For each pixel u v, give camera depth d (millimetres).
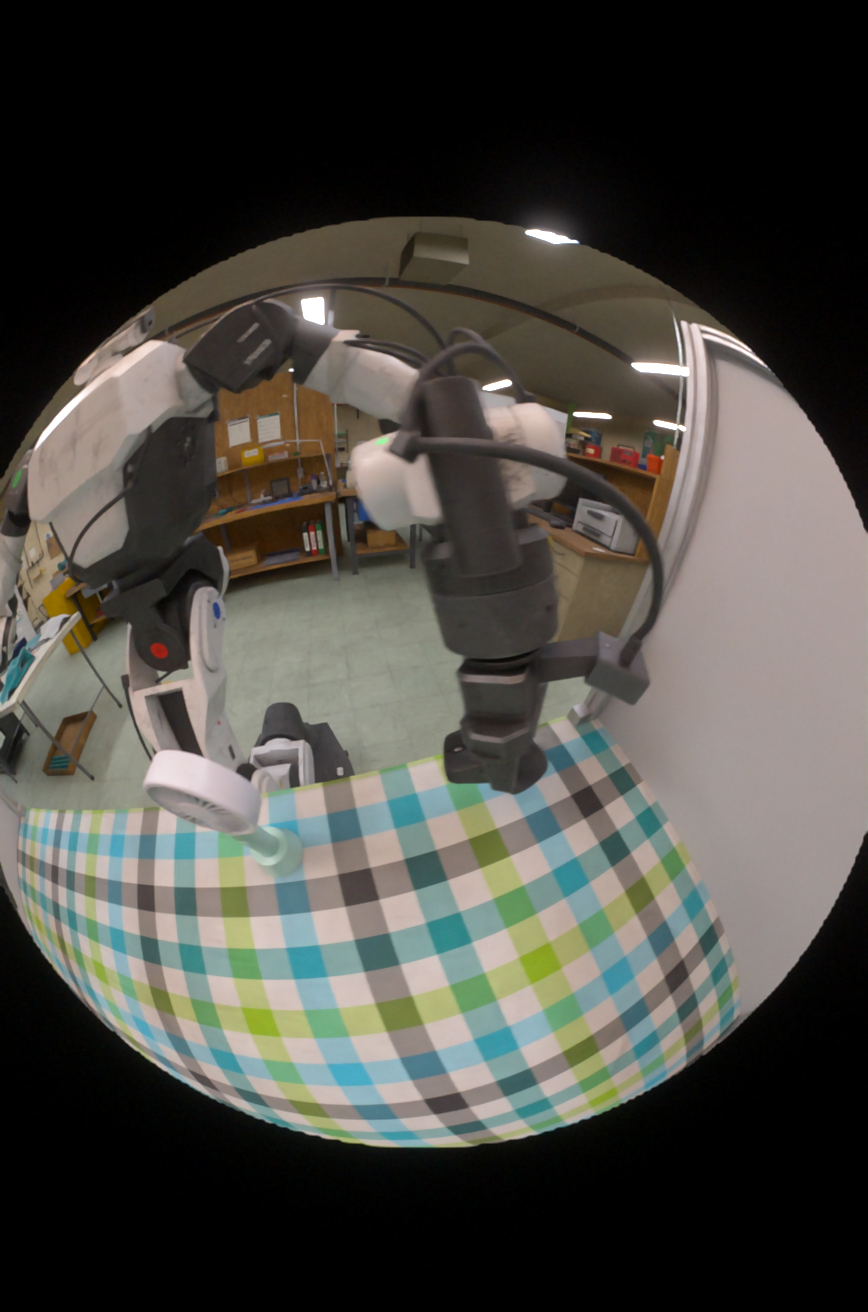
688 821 276
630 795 352
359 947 223
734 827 196
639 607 311
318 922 239
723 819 216
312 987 178
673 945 172
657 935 192
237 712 1338
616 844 301
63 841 181
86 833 220
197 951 172
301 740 854
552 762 402
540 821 337
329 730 1089
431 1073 100
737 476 125
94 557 169
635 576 1353
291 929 227
